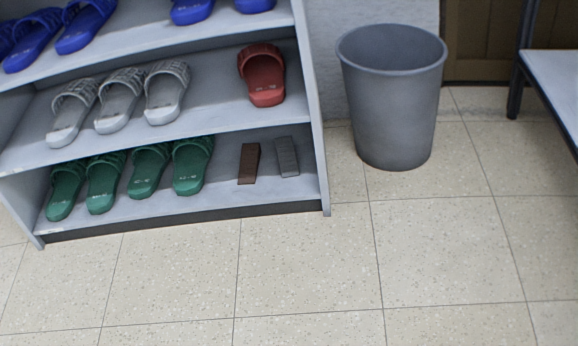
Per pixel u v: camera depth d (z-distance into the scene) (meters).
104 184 1.227
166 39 0.766
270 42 1.077
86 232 1.249
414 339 0.929
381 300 0.987
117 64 1.164
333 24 1.050
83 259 1.232
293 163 1.123
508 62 1.194
